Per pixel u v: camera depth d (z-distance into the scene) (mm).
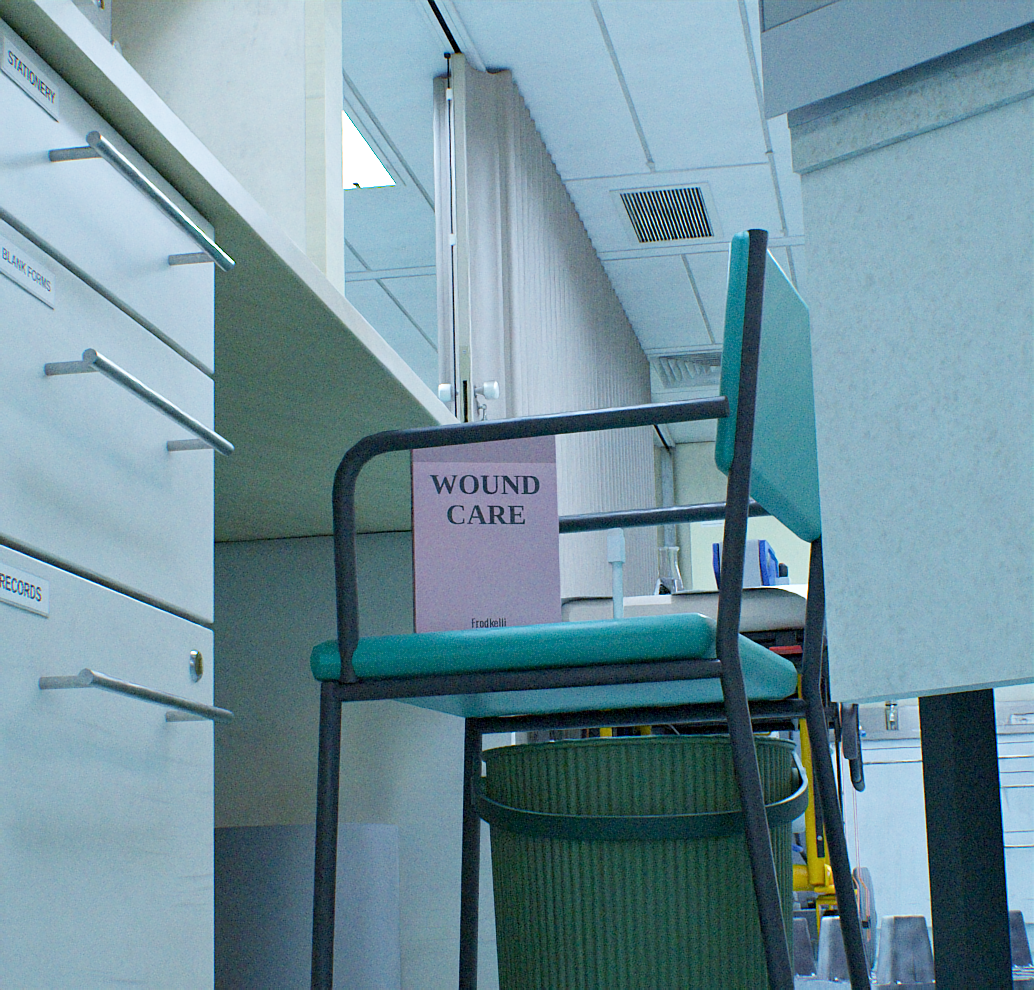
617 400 6246
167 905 1449
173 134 1501
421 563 2144
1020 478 1223
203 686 1556
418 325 6696
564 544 5063
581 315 5568
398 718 2918
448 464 2170
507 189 4618
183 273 1570
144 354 1475
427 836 2879
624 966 1921
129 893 1380
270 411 2268
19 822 1215
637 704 2375
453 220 4610
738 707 1943
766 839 1917
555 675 2005
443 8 4332
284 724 2945
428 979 2841
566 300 5341
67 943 1272
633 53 4624
